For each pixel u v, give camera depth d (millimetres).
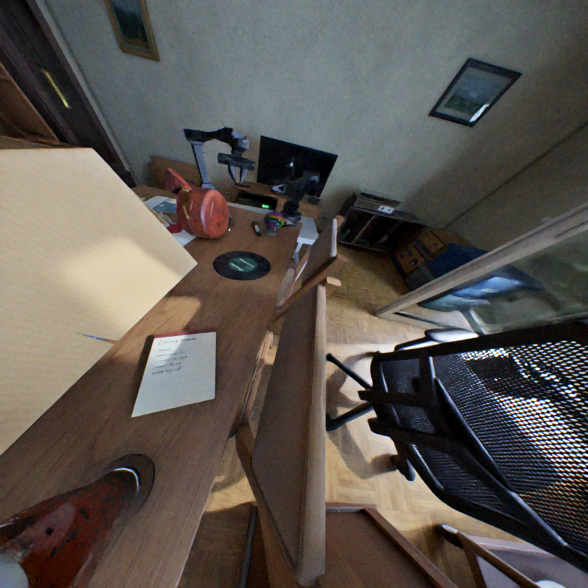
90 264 183
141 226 235
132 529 165
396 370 577
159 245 262
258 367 574
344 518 564
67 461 187
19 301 140
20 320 141
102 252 193
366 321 1330
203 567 487
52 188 157
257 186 1832
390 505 643
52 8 1179
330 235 540
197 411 239
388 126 1411
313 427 165
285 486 154
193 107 1504
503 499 317
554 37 989
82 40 1279
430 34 1041
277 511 150
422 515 640
